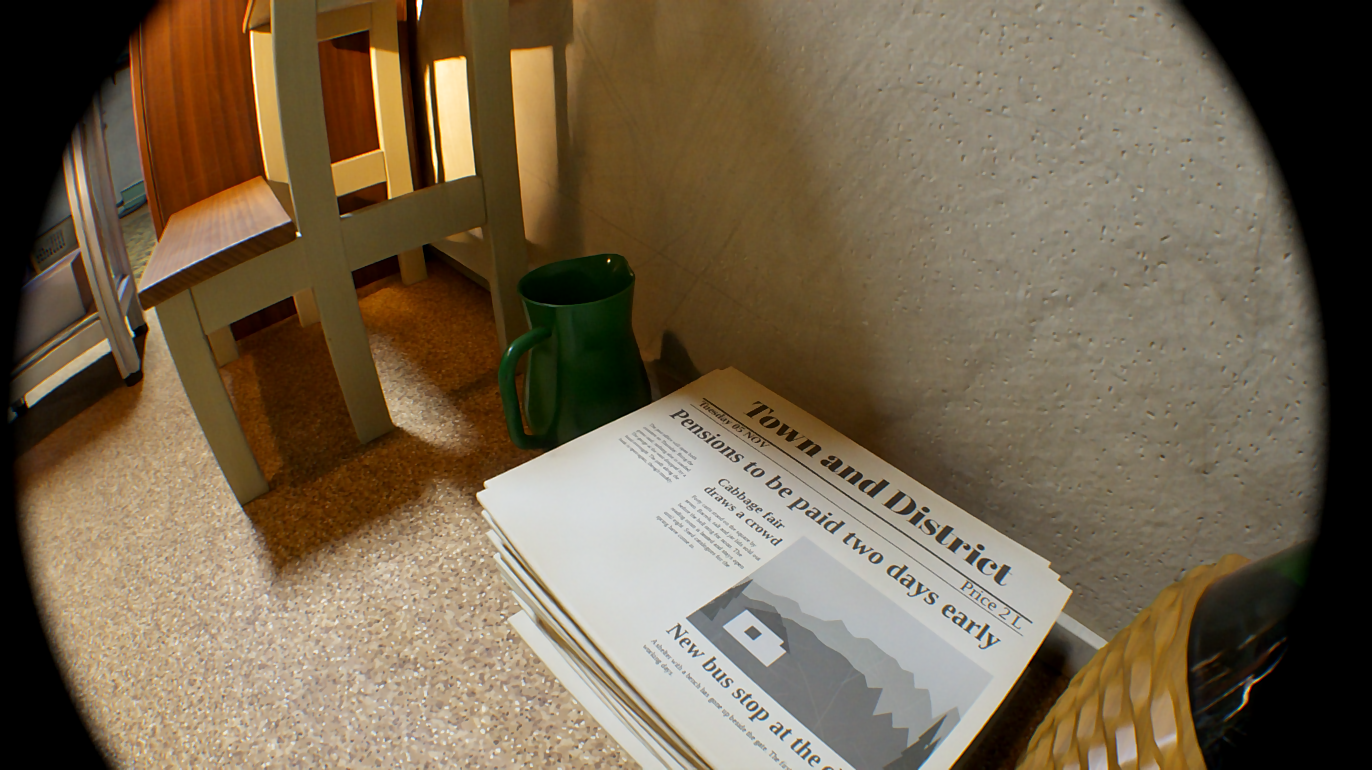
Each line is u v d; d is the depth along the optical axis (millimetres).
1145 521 273
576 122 550
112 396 669
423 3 701
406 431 590
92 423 608
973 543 314
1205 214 185
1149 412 254
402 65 761
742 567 310
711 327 528
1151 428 255
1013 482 349
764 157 402
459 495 516
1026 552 317
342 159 778
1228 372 203
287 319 830
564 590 298
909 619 276
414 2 723
